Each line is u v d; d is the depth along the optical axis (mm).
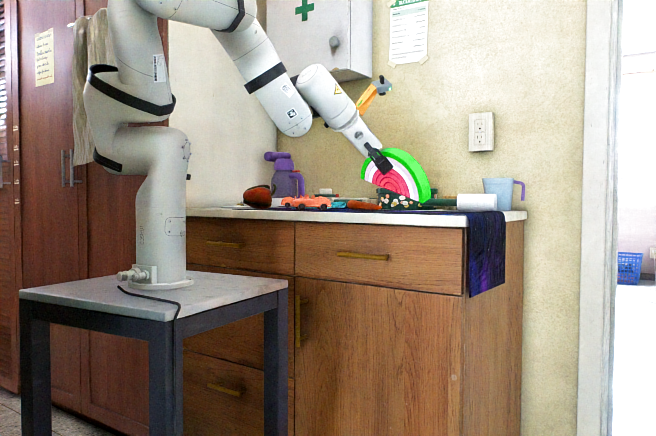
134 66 905
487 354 1290
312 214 1358
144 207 988
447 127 1676
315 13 1771
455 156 1663
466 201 1425
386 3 1791
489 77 1593
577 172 1458
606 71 1398
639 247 5650
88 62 1696
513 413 1497
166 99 959
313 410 1390
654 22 4597
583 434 1458
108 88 924
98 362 1923
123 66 910
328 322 1353
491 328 1311
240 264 1533
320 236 1360
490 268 1240
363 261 1285
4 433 1955
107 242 1866
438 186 1700
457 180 1662
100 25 1689
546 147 1504
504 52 1565
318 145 1977
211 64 1799
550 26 1488
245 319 1528
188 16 854
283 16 1853
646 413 2158
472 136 1598
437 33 1686
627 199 5702
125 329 841
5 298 2340
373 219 1251
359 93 1865
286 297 1097
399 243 1226
